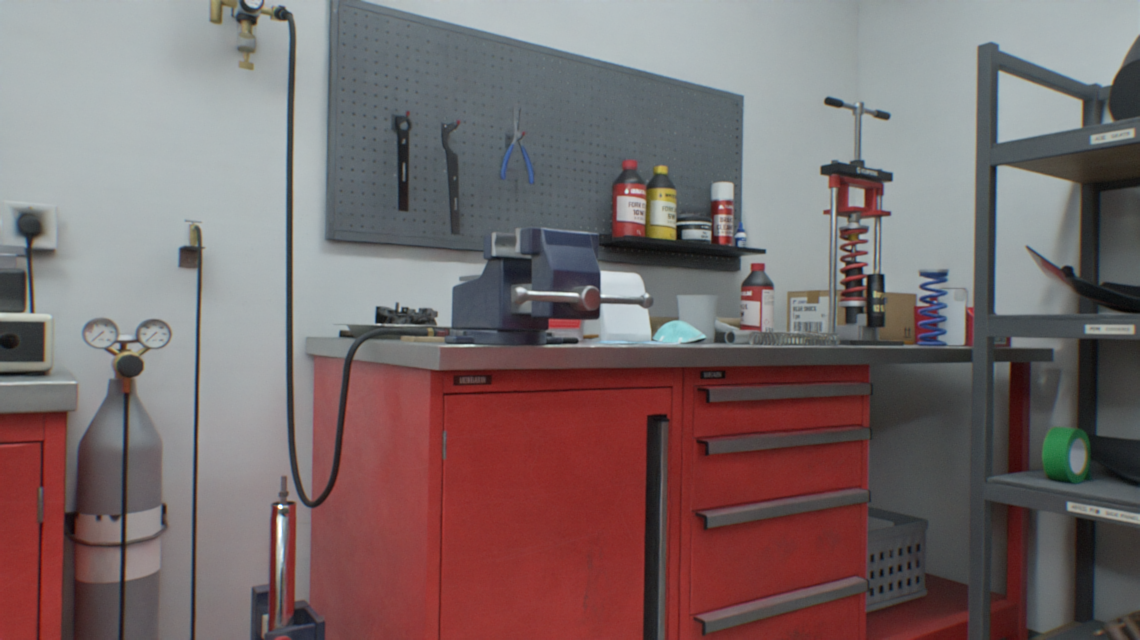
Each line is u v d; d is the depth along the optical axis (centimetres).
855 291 204.9
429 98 193.4
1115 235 217.8
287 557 130.5
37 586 103.4
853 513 185.7
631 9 230.1
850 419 184.9
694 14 243.5
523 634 136.7
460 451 130.0
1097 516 168.0
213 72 168.7
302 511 179.4
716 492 161.6
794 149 268.6
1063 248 228.7
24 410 99.2
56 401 101.1
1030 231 236.4
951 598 229.7
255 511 173.8
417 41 191.6
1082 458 184.6
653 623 154.9
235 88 171.1
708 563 160.5
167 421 164.2
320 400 174.1
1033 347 235.1
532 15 211.8
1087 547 217.2
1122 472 183.6
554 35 215.6
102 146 157.5
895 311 248.0
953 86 256.9
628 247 226.9
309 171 179.8
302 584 179.5
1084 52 225.1
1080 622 218.3
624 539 148.7
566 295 112.8
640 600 150.9
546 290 115.8
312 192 180.2
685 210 239.0
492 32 205.2
